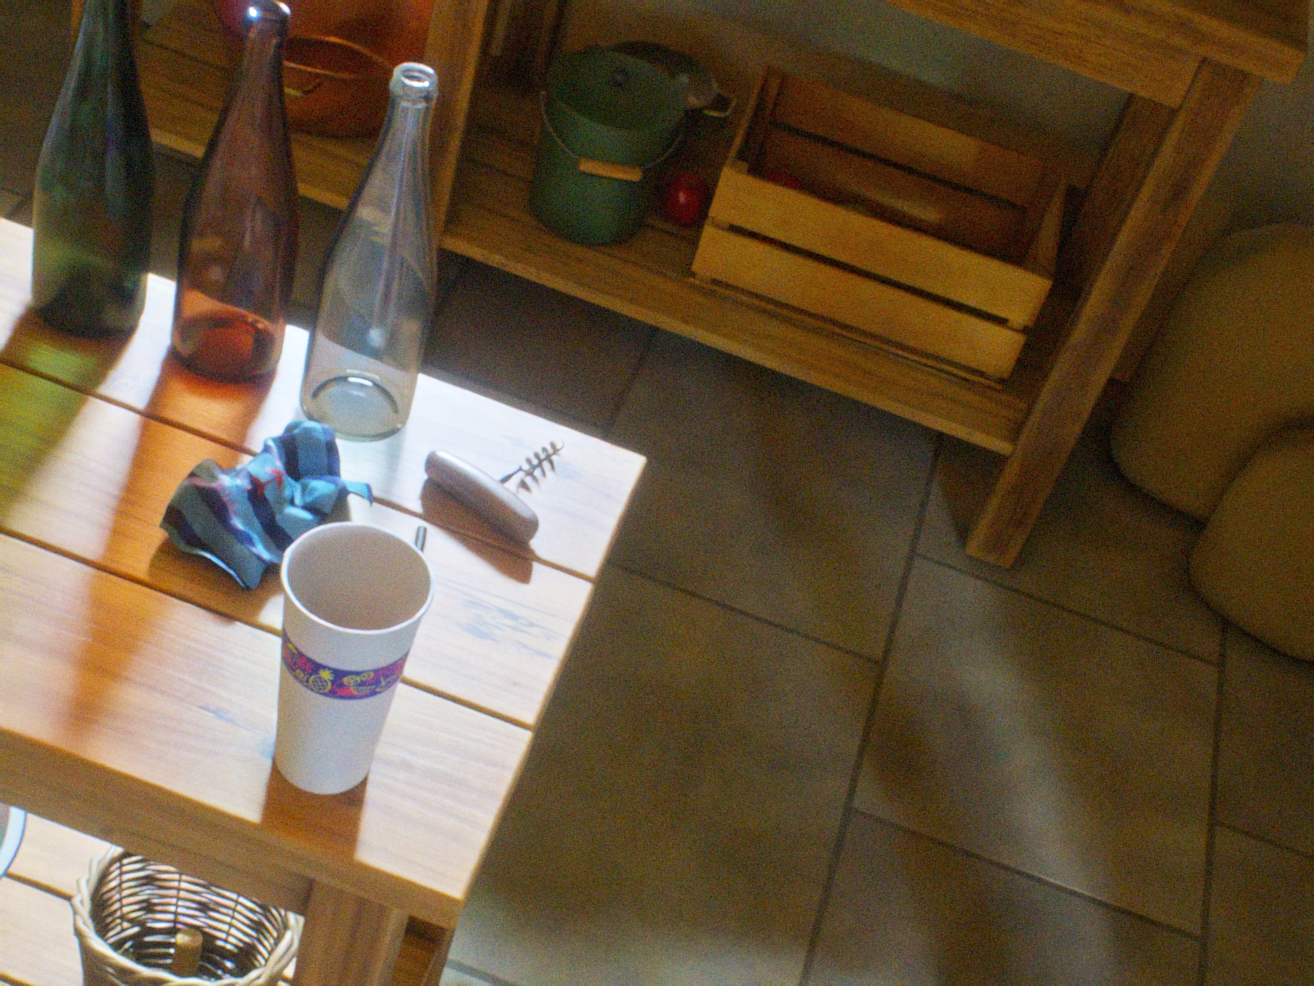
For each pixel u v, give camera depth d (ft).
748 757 8.024
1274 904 8.166
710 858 7.611
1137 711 8.782
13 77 10.050
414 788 4.198
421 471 4.892
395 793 4.176
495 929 7.141
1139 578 9.441
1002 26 7.622
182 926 6.008
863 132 9.457
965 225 9.657
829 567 8.953
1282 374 9.119
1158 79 7.598
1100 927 7.847
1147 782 8.484
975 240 9.698
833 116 9.437
